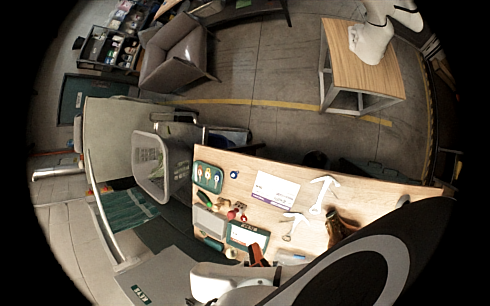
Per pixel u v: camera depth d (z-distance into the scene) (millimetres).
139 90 2495
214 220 526
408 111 644
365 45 284
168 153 590
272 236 427
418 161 584
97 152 643
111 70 1529
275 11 916
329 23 393
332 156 1071
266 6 916
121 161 863
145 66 1122
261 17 1241
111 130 748
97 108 595
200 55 1148
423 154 537
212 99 1573
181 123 819
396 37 503
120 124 819
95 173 624
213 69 1556
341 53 400
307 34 1055
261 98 1325
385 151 823
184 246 528
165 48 1218
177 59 896
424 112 496
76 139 484
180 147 699
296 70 1157
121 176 864
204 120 1636
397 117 731
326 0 842
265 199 431
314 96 1110
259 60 1304
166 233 579
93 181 239
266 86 1295
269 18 1202
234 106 1454
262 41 1271
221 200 487
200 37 1135
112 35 1251
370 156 903
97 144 639
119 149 838
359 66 373
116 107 754
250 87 1366
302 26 1060
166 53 1281
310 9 972
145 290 172
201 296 94
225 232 504
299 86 1160
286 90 1216
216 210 437
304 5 990
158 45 1147
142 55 1917
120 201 523
